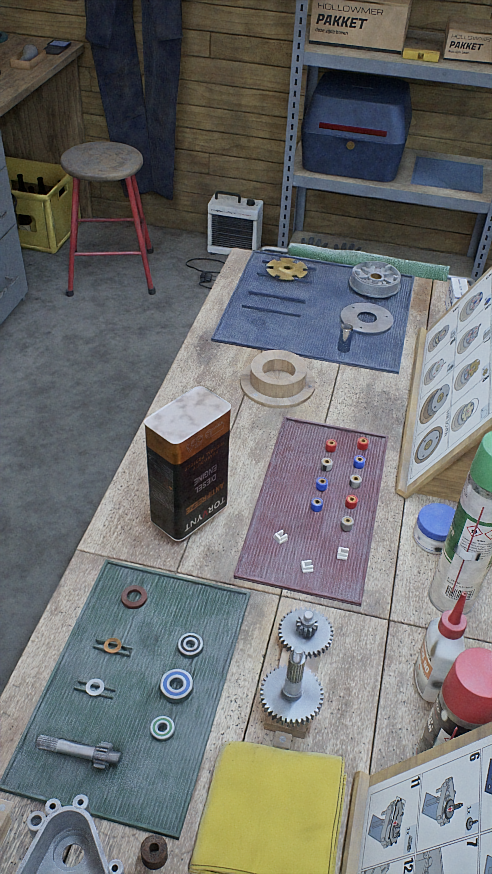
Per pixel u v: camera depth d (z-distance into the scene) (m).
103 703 0.945
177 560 1.111
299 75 2.635
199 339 1.500
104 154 2.986
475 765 0.736
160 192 3.458
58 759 0.894
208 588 1.075
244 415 1.345
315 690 0.921
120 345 2.938
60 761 0.892
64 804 0.852
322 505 1.182
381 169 2.816
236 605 1.057
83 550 1.118
